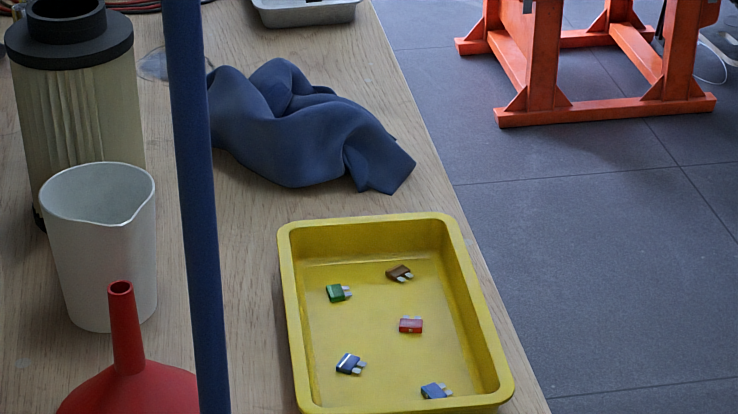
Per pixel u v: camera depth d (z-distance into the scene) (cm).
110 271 95.5
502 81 338.7
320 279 105.8
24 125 108.3
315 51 146.6
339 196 118.3
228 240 111.6
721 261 264.0
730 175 295.3
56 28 102.5
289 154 116.7
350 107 118.4
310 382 93.3
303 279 105.8
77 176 100.5
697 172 296.5
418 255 108.7
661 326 244.4
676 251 267.2
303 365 90.2
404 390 93.4
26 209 116.1
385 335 99.1
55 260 97.9
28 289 105.0
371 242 108.0
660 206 283.1
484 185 290.9
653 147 307.0
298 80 128.4
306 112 116.4
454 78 340.2
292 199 117.8
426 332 99.5
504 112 314.3
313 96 122.8
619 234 273.0
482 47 351.9
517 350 98.2
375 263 107.9
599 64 348.3
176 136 49.3
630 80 339.6
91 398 87.9
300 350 91.7
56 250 96.5
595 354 236.8
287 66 124.7
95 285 96.8
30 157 109.2
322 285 105.0
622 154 303.9
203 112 48.8
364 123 117.7
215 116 121.6
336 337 98.9
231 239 111.8
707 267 262.0
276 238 104.9
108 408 86.7
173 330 100.2
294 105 123.8
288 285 98.9
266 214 115.4
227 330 100.3
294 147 116.5
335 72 141.7
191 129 48.8
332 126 118.2
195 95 48.2
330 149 118.0
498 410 92.0
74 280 97.2
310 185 120.0
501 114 313.3
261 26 152.9
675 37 310.1
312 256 107.8
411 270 107.0
